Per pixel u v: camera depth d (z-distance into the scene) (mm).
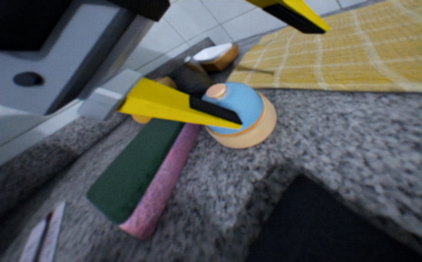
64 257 97
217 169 104
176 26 510
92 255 90
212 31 546
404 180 61
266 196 77
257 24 430
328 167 76
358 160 73
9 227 153
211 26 532
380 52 130
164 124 149
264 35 390
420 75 94
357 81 111
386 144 74
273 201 74
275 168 87
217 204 84
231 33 504
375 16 194
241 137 107
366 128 84
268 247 51
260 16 409
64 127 236
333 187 69
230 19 468
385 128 80
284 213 57
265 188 81
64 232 115
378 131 80
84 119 254
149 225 85
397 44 129
